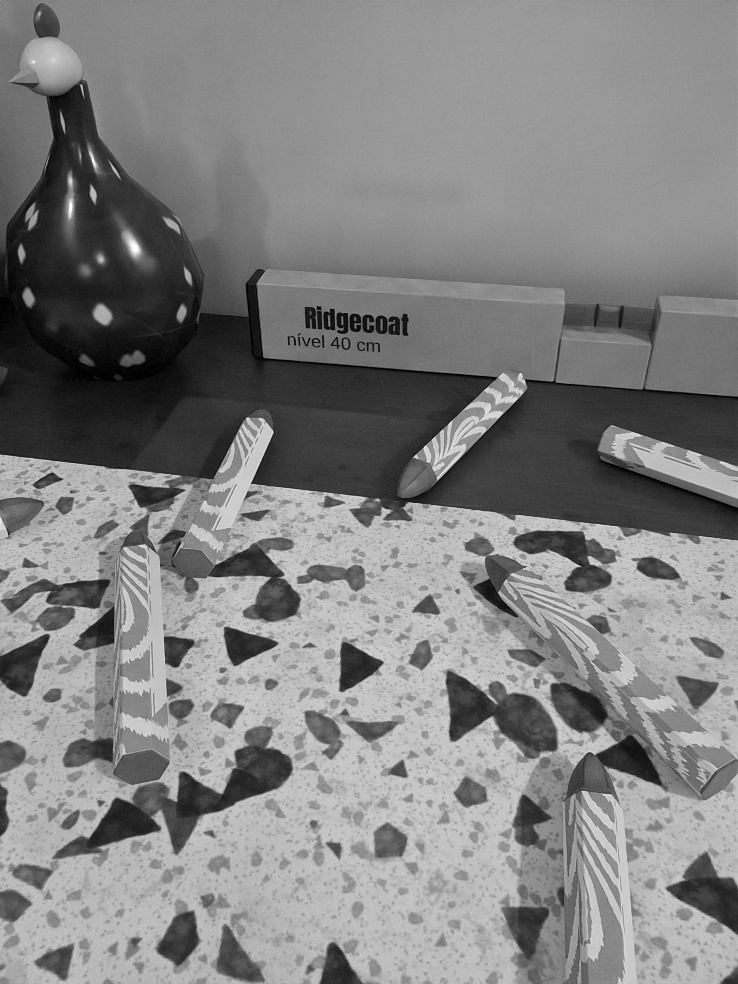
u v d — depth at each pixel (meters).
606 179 0.458
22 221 0.429
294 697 0.291
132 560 0.326
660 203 0.459
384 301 0.459
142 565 0.323
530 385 0.468
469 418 0.410
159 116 0.486
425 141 0.465
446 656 0.306
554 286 0.498
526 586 0.312
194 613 0.324
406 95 0.453
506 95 0.443
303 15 0.440
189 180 0.505
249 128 0.480
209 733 0.279
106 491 0.389
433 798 0.259
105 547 0.356
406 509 0.376
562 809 0.255
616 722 0.281
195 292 0.449
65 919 0.229
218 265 0.534
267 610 0.325
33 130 0.506
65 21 0.466
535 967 0.219
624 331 0.459
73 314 0.427
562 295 0.449
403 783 0.263
